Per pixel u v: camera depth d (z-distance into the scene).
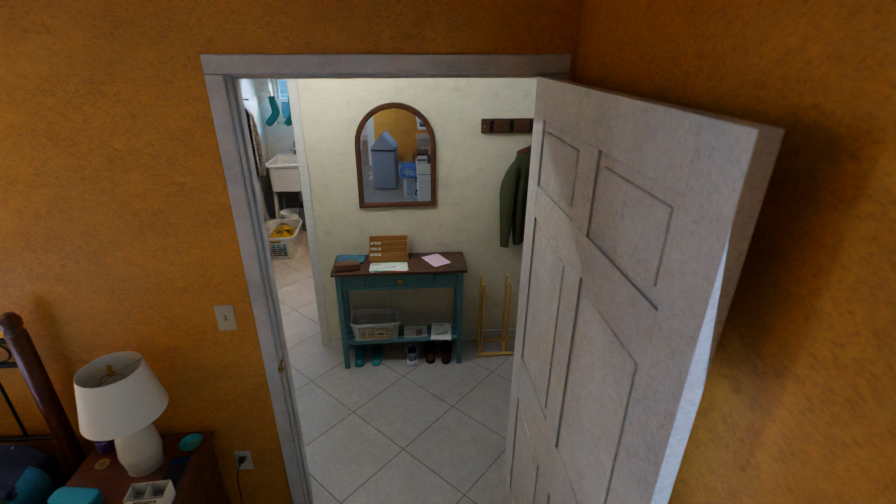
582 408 1.168
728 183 0.607
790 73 0.653
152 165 1.498
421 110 2.849
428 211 3.136
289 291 4.307
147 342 1.781
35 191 1.504
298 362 3.347
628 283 0.896
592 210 1.077
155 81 1.394
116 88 1.393
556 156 1.309
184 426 1.973
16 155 1.452
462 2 1.368
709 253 0.650
